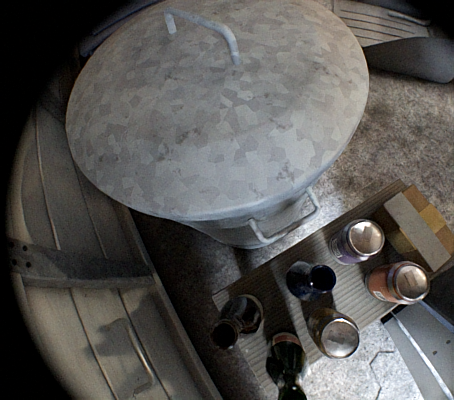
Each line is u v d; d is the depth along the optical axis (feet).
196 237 2.663
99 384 1.111
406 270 1.078
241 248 2.615
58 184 1.730
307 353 1.351
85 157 0.840
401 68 3.122
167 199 0.784
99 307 1.496
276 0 0.969
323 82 0.839
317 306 1.418
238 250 2.611
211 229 1.311
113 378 1.214
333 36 0.926
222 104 0.800
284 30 0.896
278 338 1.163
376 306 1.405
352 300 1.420
